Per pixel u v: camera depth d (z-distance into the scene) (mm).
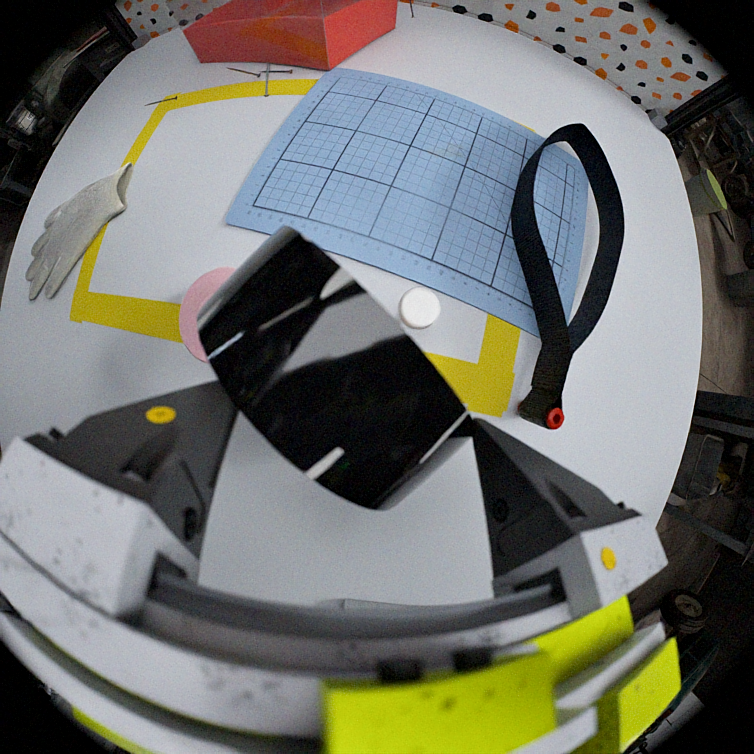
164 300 195
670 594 1292
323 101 185
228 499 210
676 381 228
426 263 201
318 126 187
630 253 213
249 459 208
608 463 227
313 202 194
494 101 194
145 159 179
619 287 214
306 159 190
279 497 212
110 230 184
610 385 221
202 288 173
